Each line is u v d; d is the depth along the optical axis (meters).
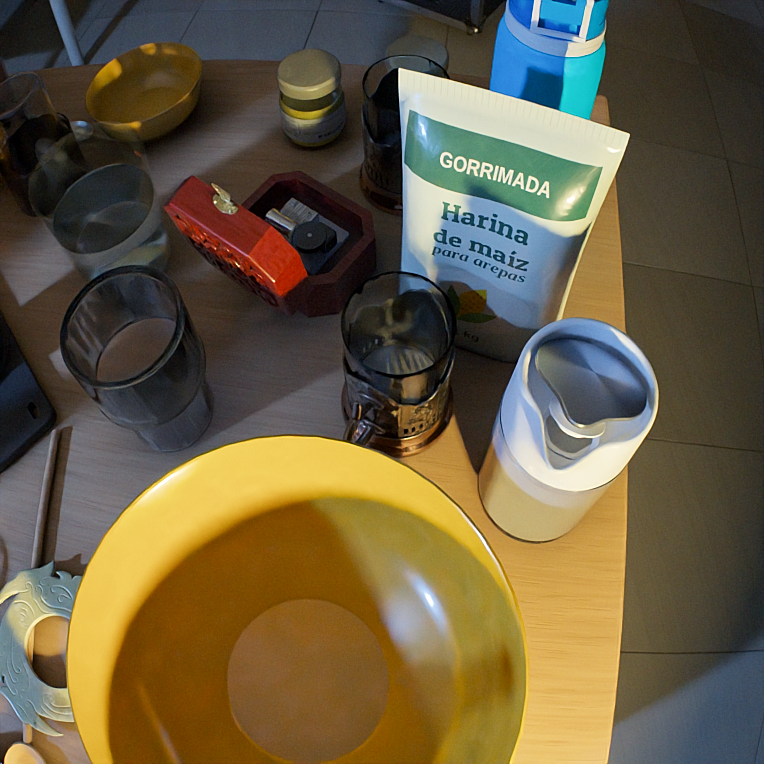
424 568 0.393
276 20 2.103
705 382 1.477
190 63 0.610
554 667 0.395
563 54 0.385
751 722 1.115
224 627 0.399
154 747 0.340
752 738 1.096
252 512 0.405
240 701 0.384
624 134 0.323
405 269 0.455
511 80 0.417
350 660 0.395
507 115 0.342
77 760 0.364
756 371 1.486
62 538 0.436
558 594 0.416
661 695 1.171
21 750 0.356
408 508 0.375
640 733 1.139
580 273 0.525
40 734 0.370
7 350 0.487
